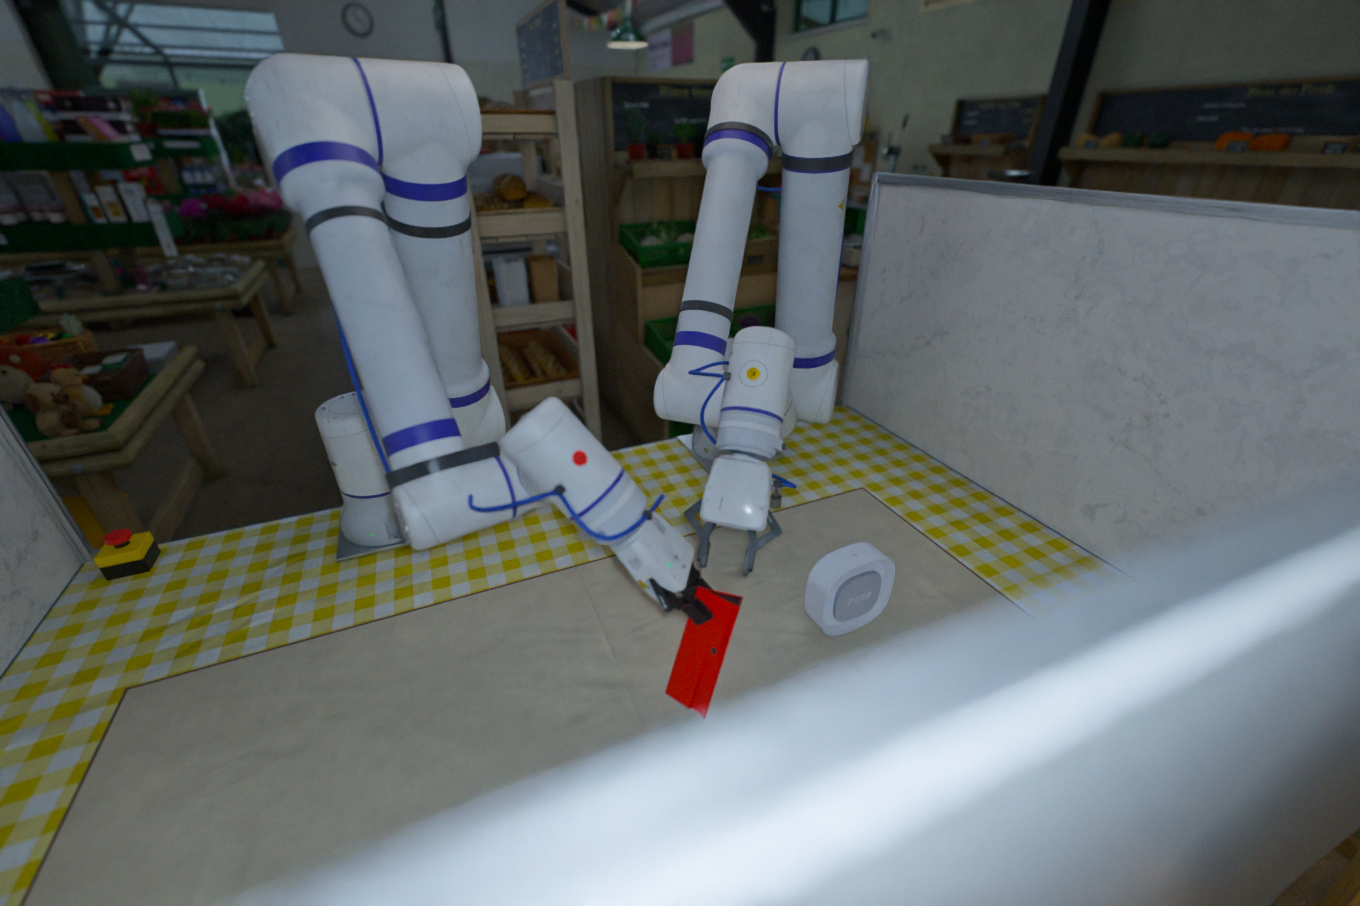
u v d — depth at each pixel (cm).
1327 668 19.7
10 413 208.9
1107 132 395.6
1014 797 12.4
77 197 332.3
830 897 10.7
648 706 88.0
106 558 111.3
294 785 77.7
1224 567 16.1
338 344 465.8
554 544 122.5
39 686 92.0
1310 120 309.8
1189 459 100.5
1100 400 112.2
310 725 85.5
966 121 488.0
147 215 345.7
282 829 72.9
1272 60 319.6
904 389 159.5
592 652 97.1
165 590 110.8
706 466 149.0
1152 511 107.6
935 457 154.0
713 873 9.1
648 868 9.2
